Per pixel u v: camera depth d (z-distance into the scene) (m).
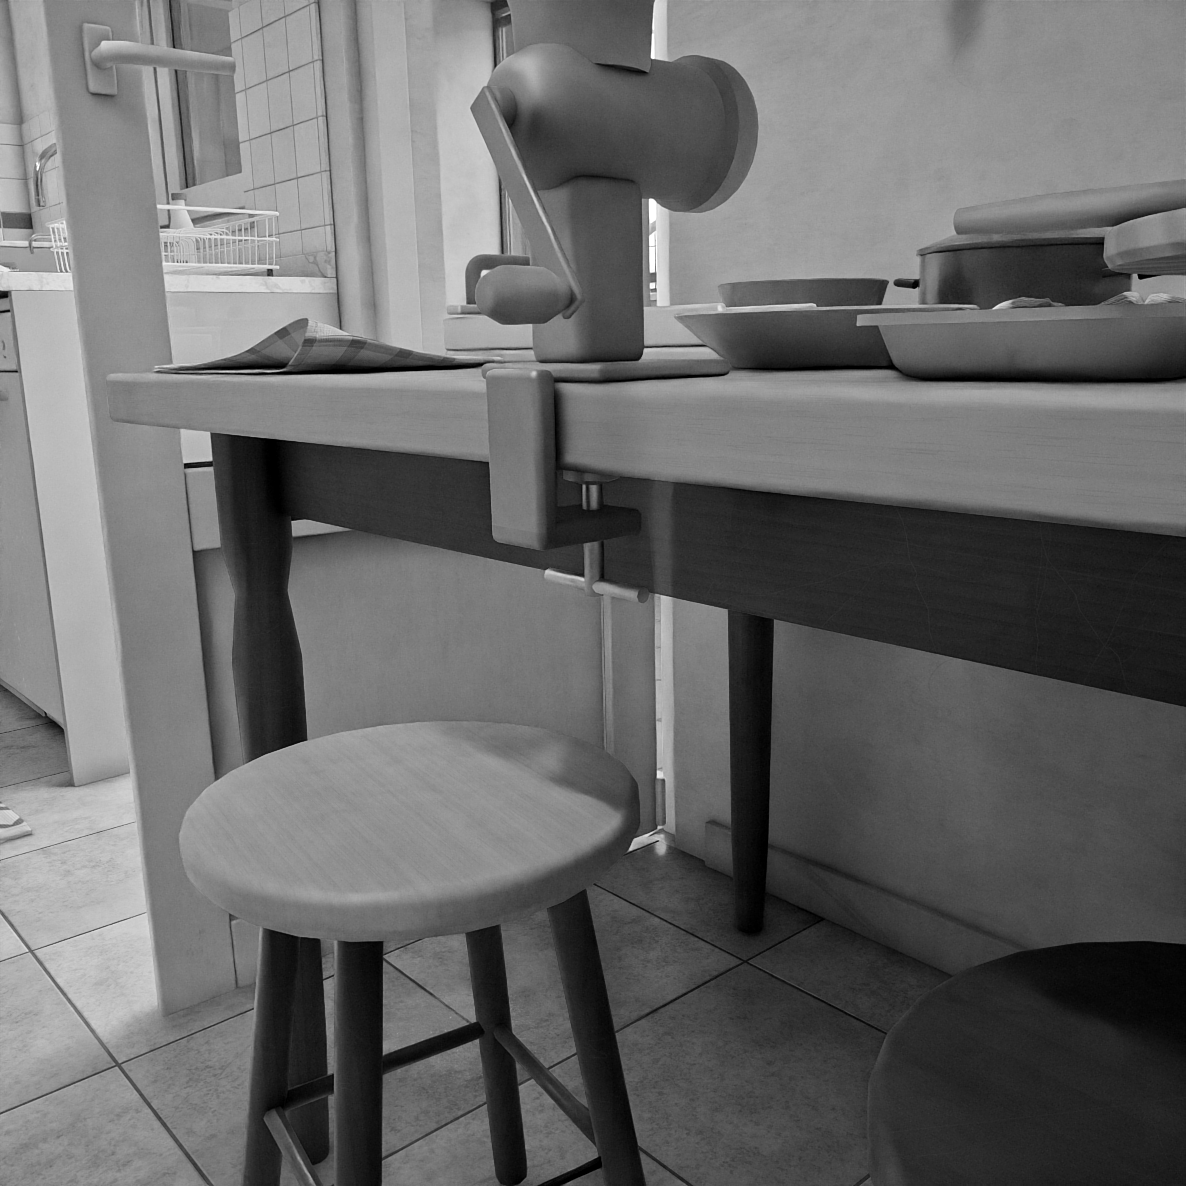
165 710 1.273
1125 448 0.324
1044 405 0.341
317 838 0.731
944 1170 0.429
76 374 1.969
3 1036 1.318
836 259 1.374
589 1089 0.810
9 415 2.021
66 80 1.117
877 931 1.471
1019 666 0.470
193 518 1.260
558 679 1.650
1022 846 1.309
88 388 1.174
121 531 1.214
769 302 0.958
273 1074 0.872
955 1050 0.500
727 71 0.538
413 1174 1.084
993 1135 0.447
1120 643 0.437
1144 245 0.599
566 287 0.453
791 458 0.416
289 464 0.939
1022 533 0.460
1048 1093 0.470
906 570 0.504
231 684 1.338
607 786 0.805
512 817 0.756
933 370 0.425
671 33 1.513
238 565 0.965
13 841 1.845
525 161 0.493
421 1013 1.344
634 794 0.793
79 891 1.669
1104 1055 0.494
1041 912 1.304
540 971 1.427
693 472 0.454
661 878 1.666
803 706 1.524
